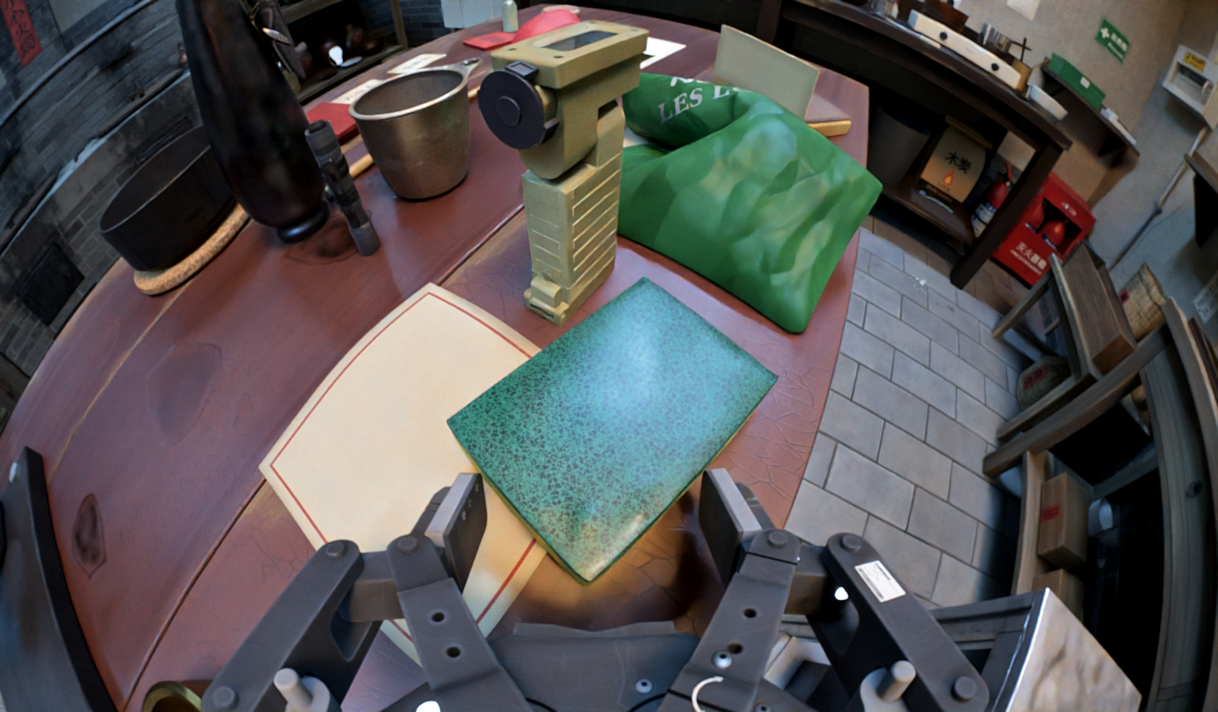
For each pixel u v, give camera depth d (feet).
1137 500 1.375
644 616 0.416
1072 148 2.893
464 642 0.186
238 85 0.447
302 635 0.181
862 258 4.540
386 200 0.829
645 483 0.394
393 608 0.273
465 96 0.697
